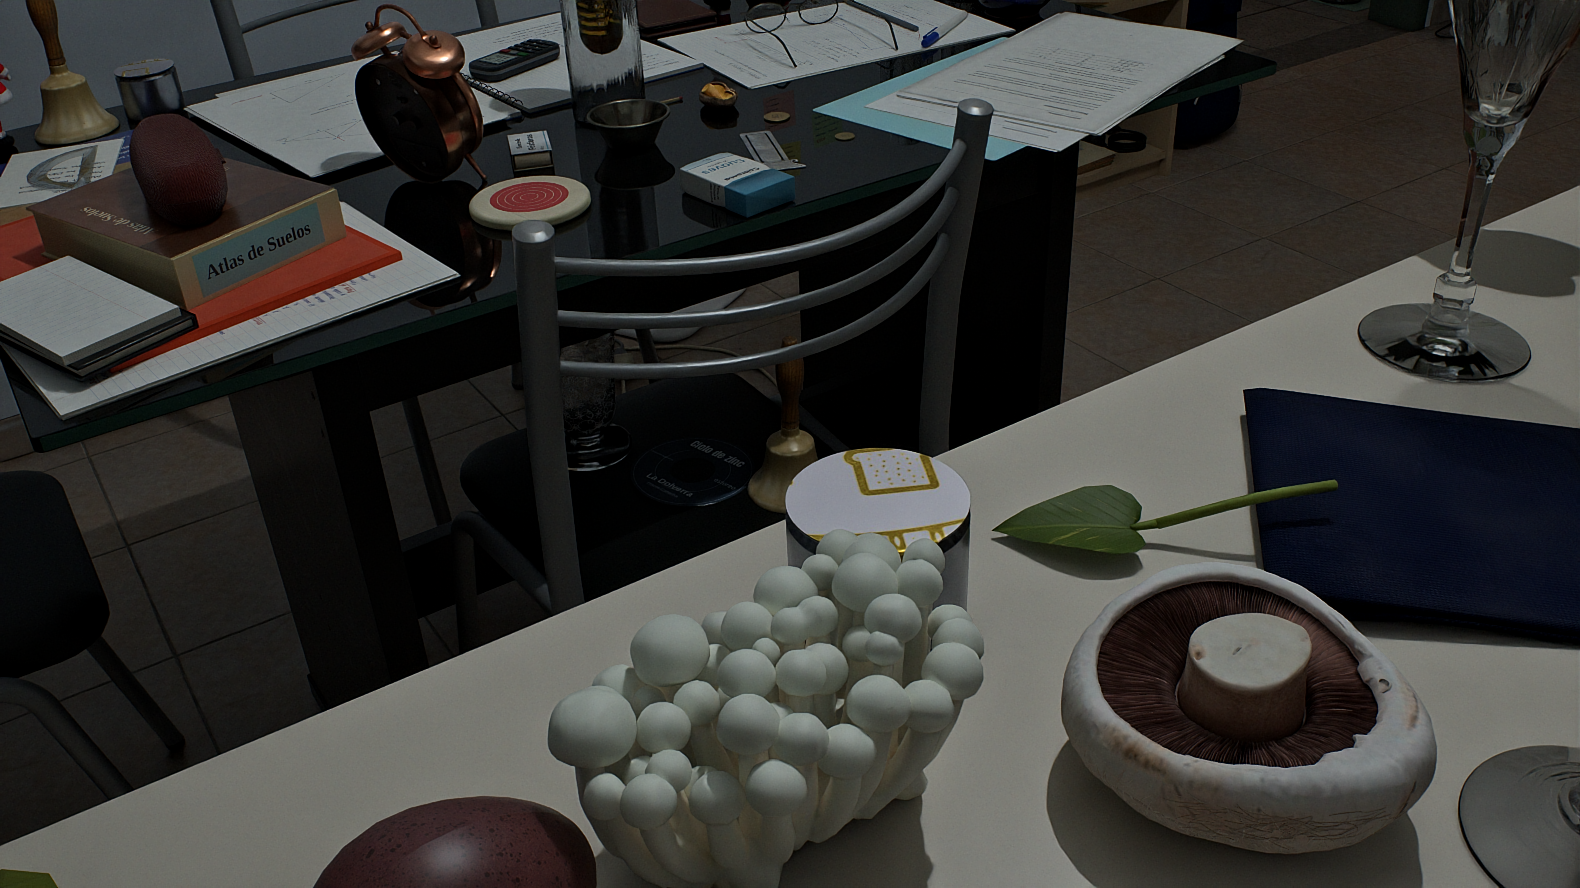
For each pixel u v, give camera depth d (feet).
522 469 4.415
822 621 1.183
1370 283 2.208
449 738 1.422
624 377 3.206
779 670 1.137
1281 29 13.268
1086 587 1.587
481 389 7.939
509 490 4.328
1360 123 11.015
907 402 5.826
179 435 7.649
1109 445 1.838
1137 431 1.864
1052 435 1.864
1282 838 1.167
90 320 3.128
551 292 3.029
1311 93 11.664
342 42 7.566
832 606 1.192
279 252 3.452
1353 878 1.221
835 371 6.284
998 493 1.754
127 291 3.252
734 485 4.277
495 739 1.419
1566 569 1.557
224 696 5.807
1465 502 1.661
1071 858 1.257
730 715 1.084
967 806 1.316
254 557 6.643
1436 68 12.125
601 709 1.117
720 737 1.087
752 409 4.671
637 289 3.943
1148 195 9.925
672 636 1.198
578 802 1.341
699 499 4.216
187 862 1.293
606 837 1.187
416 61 3.704
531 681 1.492
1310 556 1.564
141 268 3.338
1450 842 1.249
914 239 3.411
